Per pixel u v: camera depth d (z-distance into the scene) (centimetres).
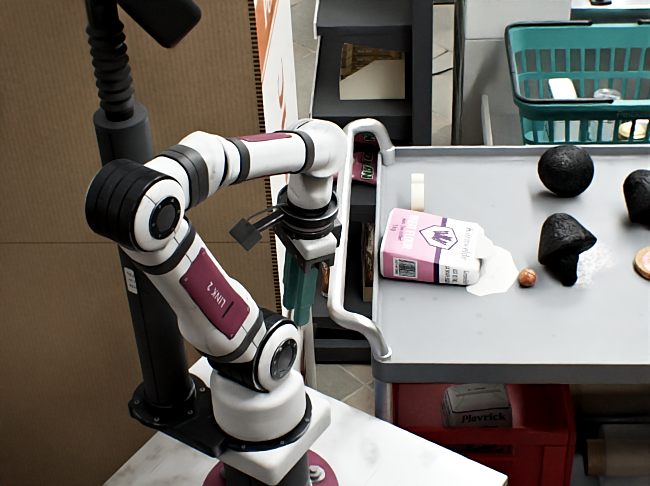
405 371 160.1
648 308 169.0
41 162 159.7
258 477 130.9
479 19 244.9
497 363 158.3
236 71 149.5
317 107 250.3
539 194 192.4
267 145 115.1
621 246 180.6
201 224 164.7
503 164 199.9
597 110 216.6
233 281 118.3
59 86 152.3
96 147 157.7
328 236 131.5
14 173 161.1
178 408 133.9
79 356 181.5
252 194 161.1
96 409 188.4
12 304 175.7
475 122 260.1
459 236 177.6
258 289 171.3
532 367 158.4
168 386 132.0
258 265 168.6
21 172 160.9
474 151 200.9
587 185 189.7
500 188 194.3
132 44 148.0
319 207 128.8
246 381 125.7
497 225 186.3
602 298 171.1
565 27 240.1
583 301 170.8
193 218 164.1
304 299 137.9
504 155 201.0
